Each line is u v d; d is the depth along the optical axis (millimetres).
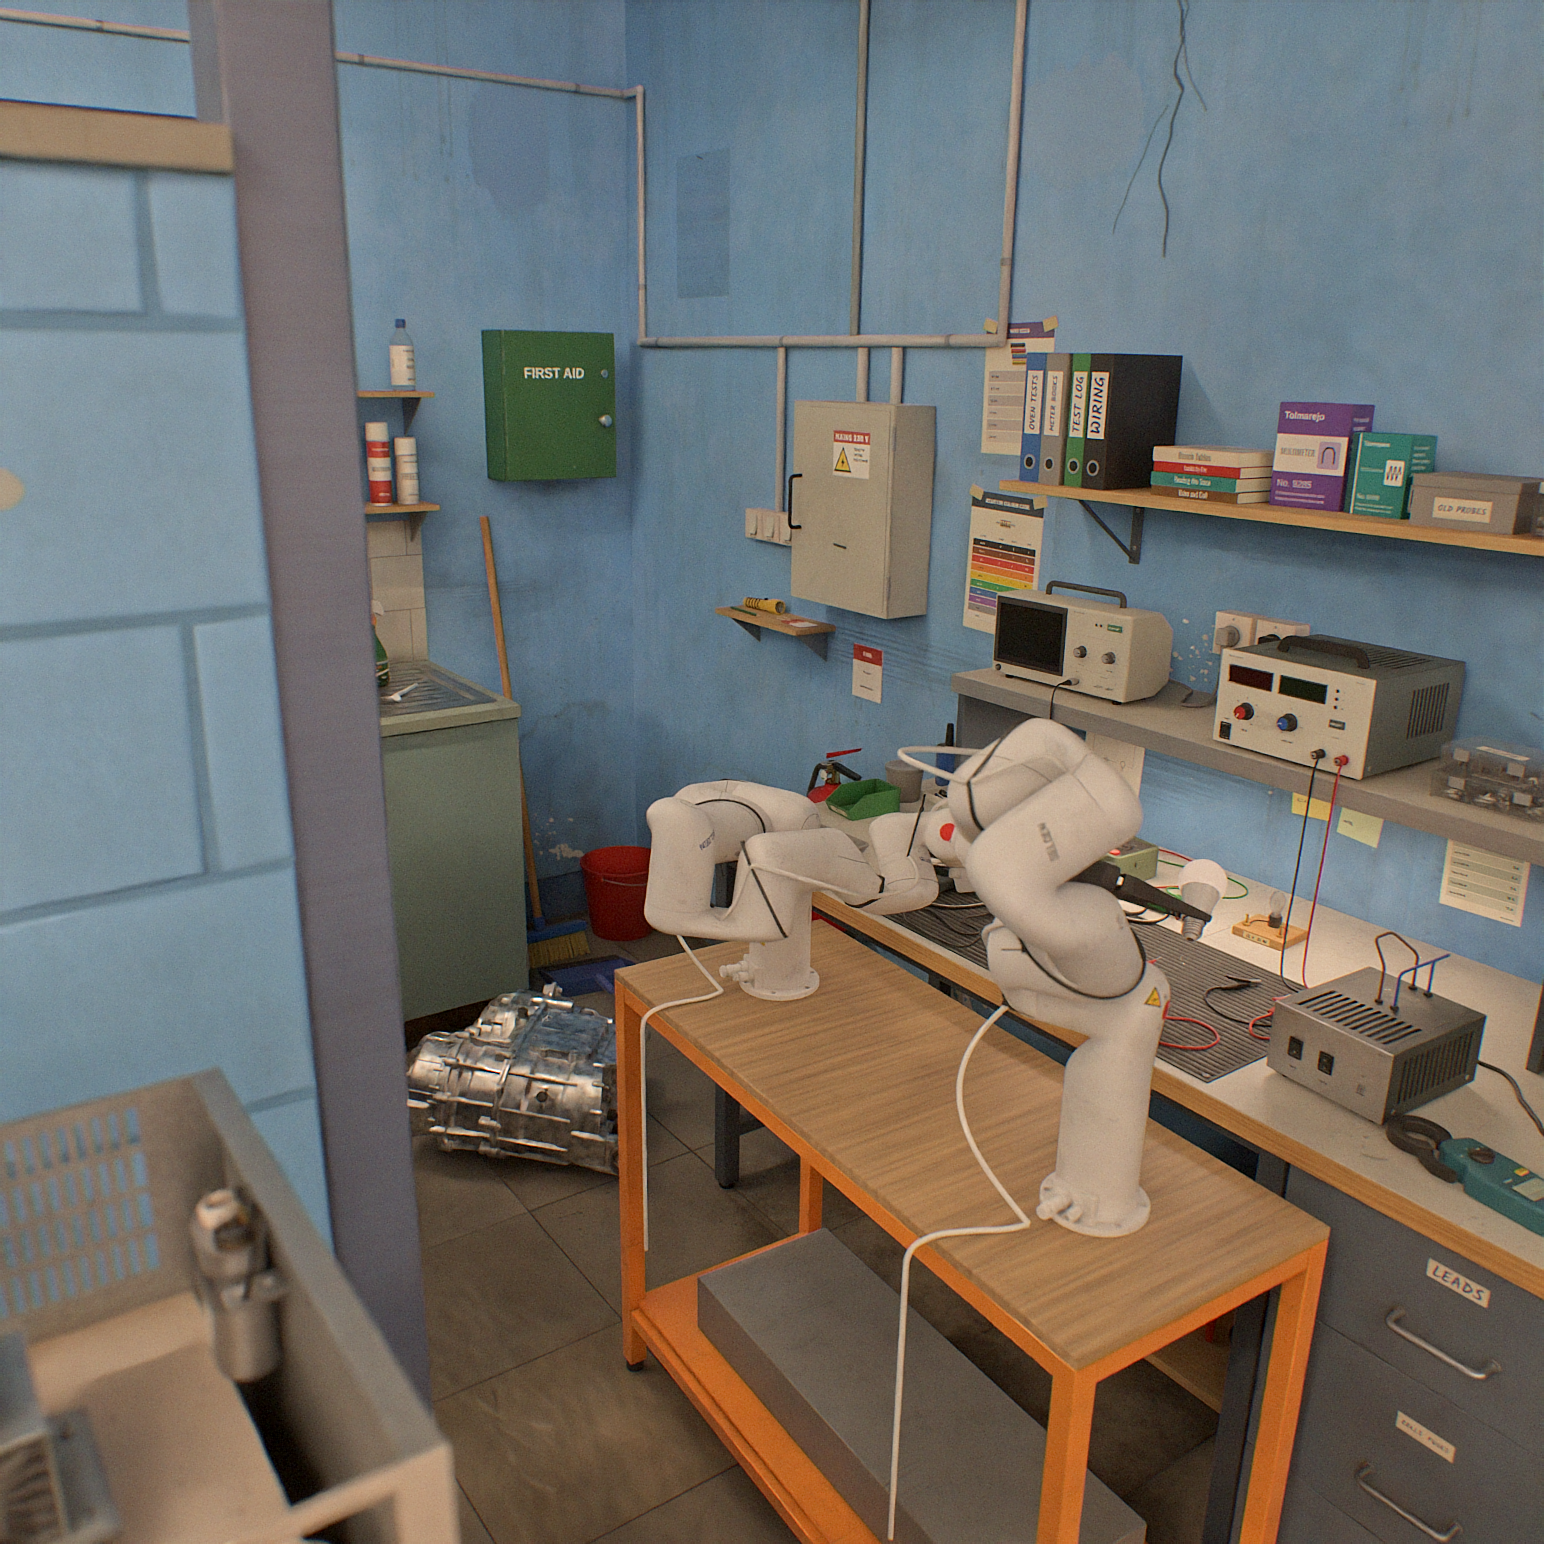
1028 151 2576
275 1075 1059
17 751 893
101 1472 626
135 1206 769
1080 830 1227
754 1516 2044
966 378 2811
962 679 2523
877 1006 2021
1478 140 1895
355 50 3280
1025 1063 1862
